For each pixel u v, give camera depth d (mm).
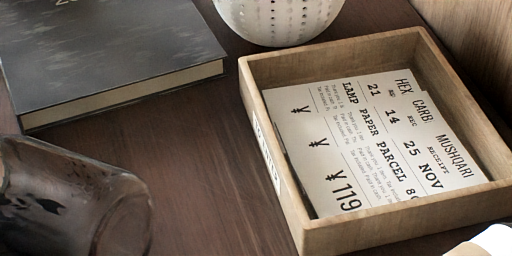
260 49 633
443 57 566
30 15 637
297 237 474
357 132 544
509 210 494
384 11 669
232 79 606
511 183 475
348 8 674
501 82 568
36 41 611
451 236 489
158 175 533
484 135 516
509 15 538
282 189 493
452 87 551
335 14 623
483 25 575
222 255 482
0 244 421
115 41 609
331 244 469
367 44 588
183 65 585
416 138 537
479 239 420
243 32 619
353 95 577
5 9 644
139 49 601
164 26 622
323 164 521
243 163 539
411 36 594
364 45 588
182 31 617
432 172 516
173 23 625
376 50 594
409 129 543
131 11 638
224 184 525
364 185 508
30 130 564
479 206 482
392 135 539
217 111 579
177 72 588
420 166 519
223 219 503
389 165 520
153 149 551
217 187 523
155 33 616
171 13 635
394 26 653
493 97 584
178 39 609
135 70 582
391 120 552
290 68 584
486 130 511
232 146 552
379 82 587
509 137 553
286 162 492
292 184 478
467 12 593
